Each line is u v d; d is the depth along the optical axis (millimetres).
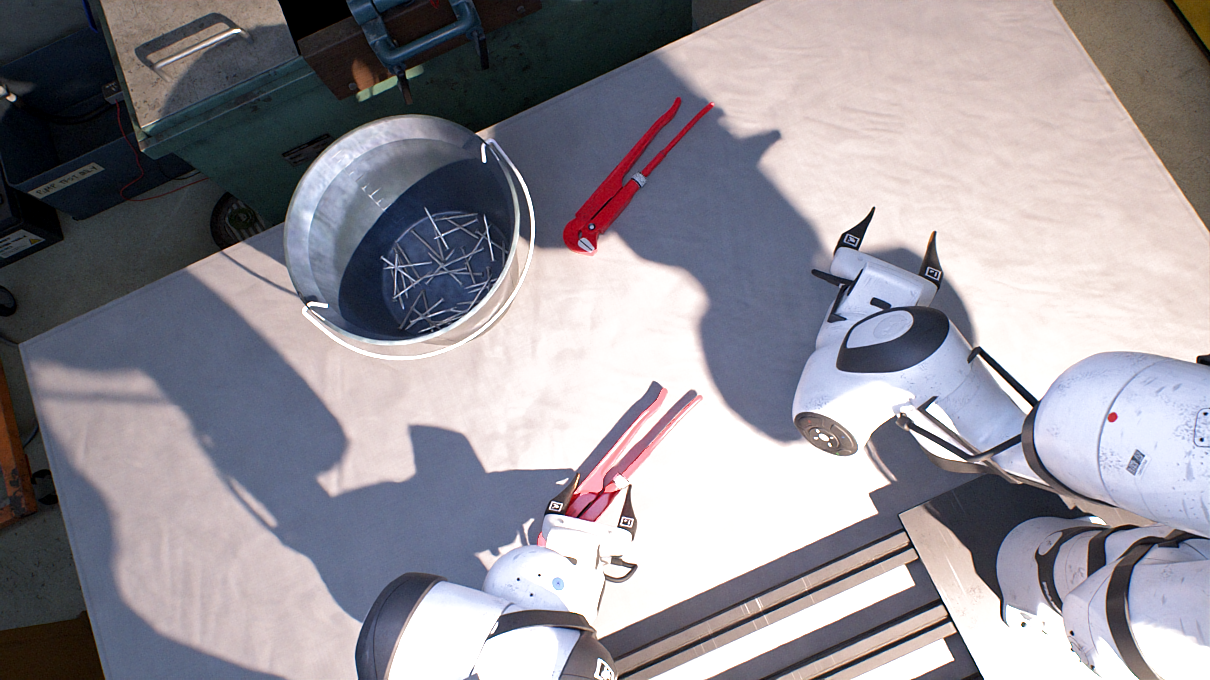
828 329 898
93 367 1374
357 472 1285
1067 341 1209
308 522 1277
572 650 655
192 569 1281
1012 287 1234
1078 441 571
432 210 1350
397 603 665
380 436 1294
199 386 1346
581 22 1685
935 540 1127
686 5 1781
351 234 1254
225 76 1454
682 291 1290
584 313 1300
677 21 1823
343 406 1311
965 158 1285
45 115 2432
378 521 1265
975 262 1249
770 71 1354
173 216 2456
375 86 1605
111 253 2453
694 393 1253
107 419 1351
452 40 1532
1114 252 1229
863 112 1320
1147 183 1246
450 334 1169
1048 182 1263
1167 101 2197
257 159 1664
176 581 1280
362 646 660
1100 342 1203
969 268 1248
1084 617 763
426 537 1251
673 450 1238
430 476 1271
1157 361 561
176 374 1355
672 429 1245
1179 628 700
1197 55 2215
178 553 1289
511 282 1226
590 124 1369
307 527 1275
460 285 1327
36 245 2449
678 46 1382
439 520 1255
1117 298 1214
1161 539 781
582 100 1380
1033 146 1277
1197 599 689
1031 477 727
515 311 1313
